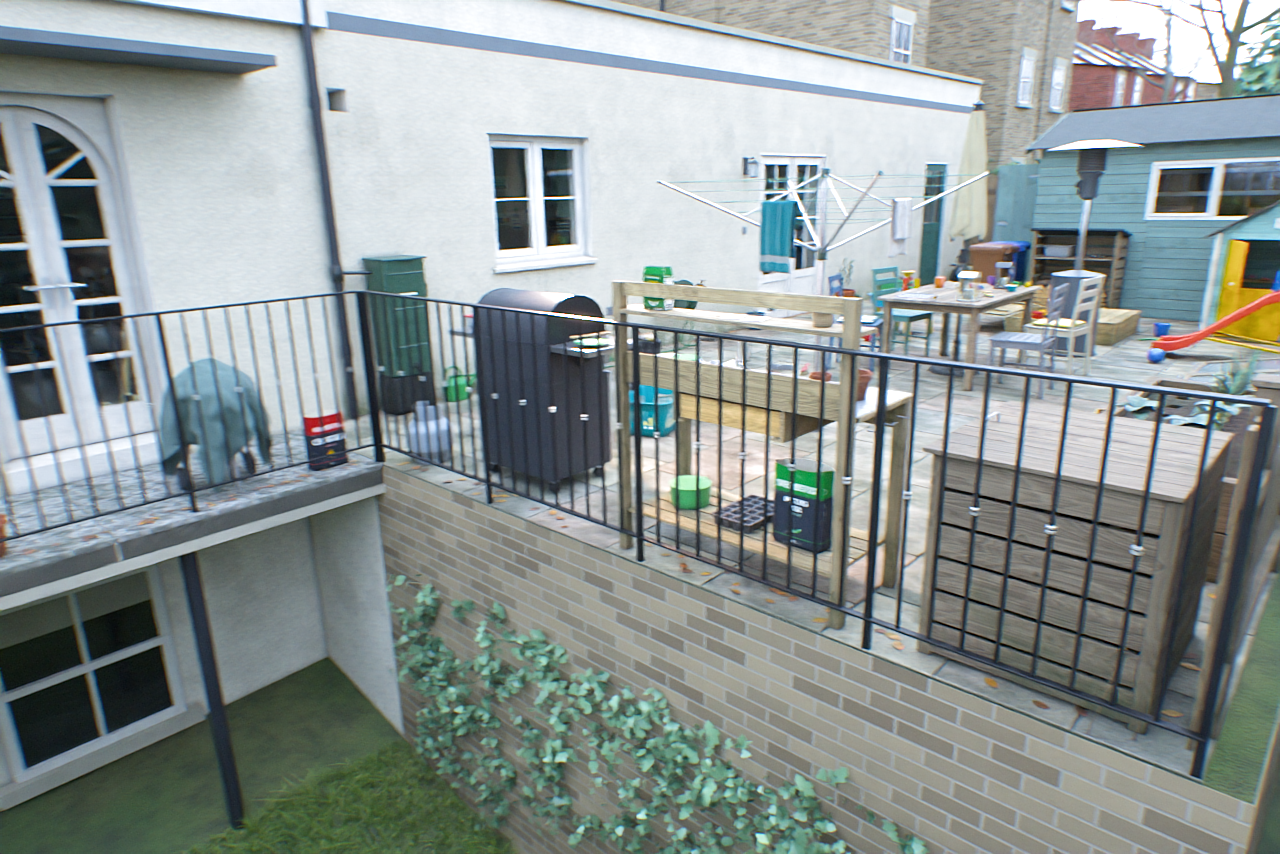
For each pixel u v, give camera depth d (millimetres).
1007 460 2660
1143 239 10057
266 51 5523
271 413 5974
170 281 5332
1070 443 2821
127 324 5410
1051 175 10598
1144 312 10218
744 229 9845
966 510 2775
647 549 3940
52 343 5124
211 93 5320
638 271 8606
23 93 4768
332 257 6030
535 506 4519
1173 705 2684
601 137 7892
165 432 4715
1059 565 2602
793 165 10416
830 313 2922
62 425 5240
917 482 4747
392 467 5246
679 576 3656
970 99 13986
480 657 4788
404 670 5390
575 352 4294
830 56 10583
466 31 6614
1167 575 2396
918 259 13589
